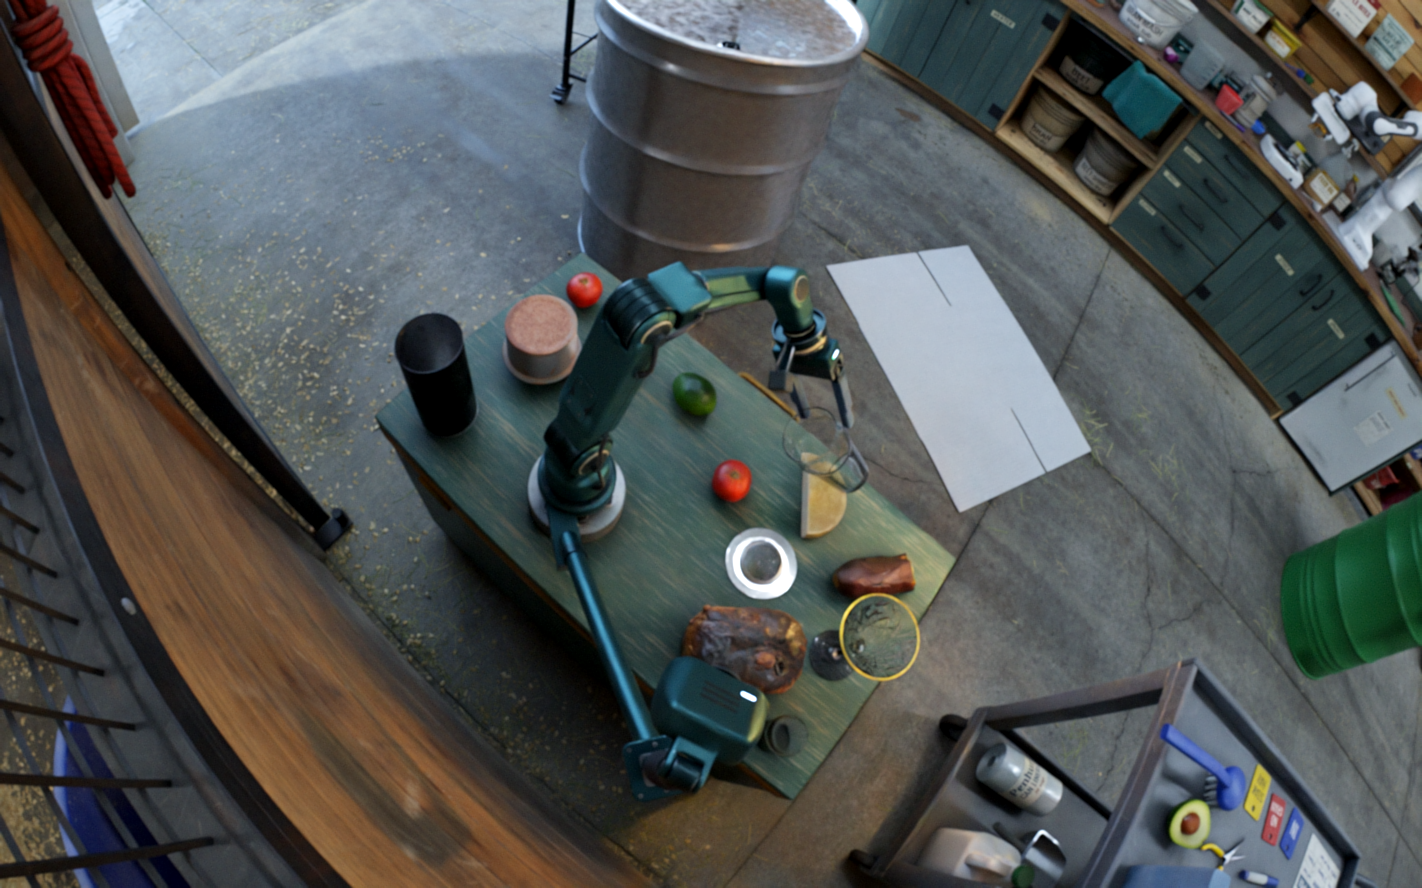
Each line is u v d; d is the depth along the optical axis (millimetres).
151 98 1937
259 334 1592
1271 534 2056
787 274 740
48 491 223
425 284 1762
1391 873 1436
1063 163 2601
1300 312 1953
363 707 603
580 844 992
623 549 991
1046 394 2036
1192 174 1999
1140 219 2320
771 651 873
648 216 1558
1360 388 1870
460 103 2128
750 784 1044
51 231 1565
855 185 2291
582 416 737
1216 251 2127
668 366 1142
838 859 1324
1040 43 2093
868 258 2129
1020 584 1718
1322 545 1828
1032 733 1534
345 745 432
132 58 2052
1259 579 1938
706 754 462
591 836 1220
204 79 2026
